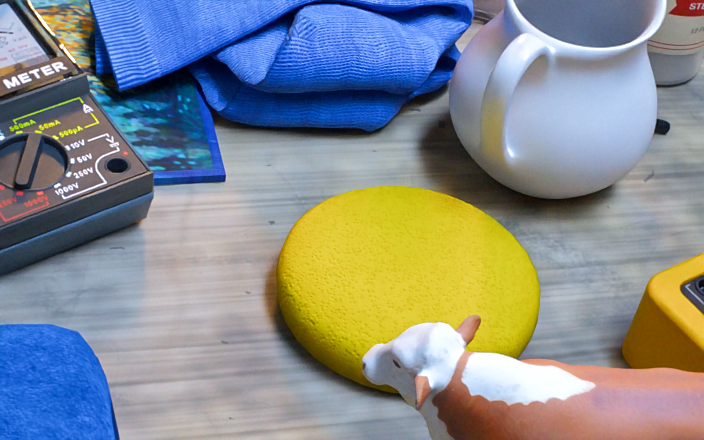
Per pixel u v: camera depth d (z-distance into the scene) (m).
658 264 0.571
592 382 0.419
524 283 0.520
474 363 0.410
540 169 0.555
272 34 0.596
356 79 0.576
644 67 0.556
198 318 0.511
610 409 0.415
